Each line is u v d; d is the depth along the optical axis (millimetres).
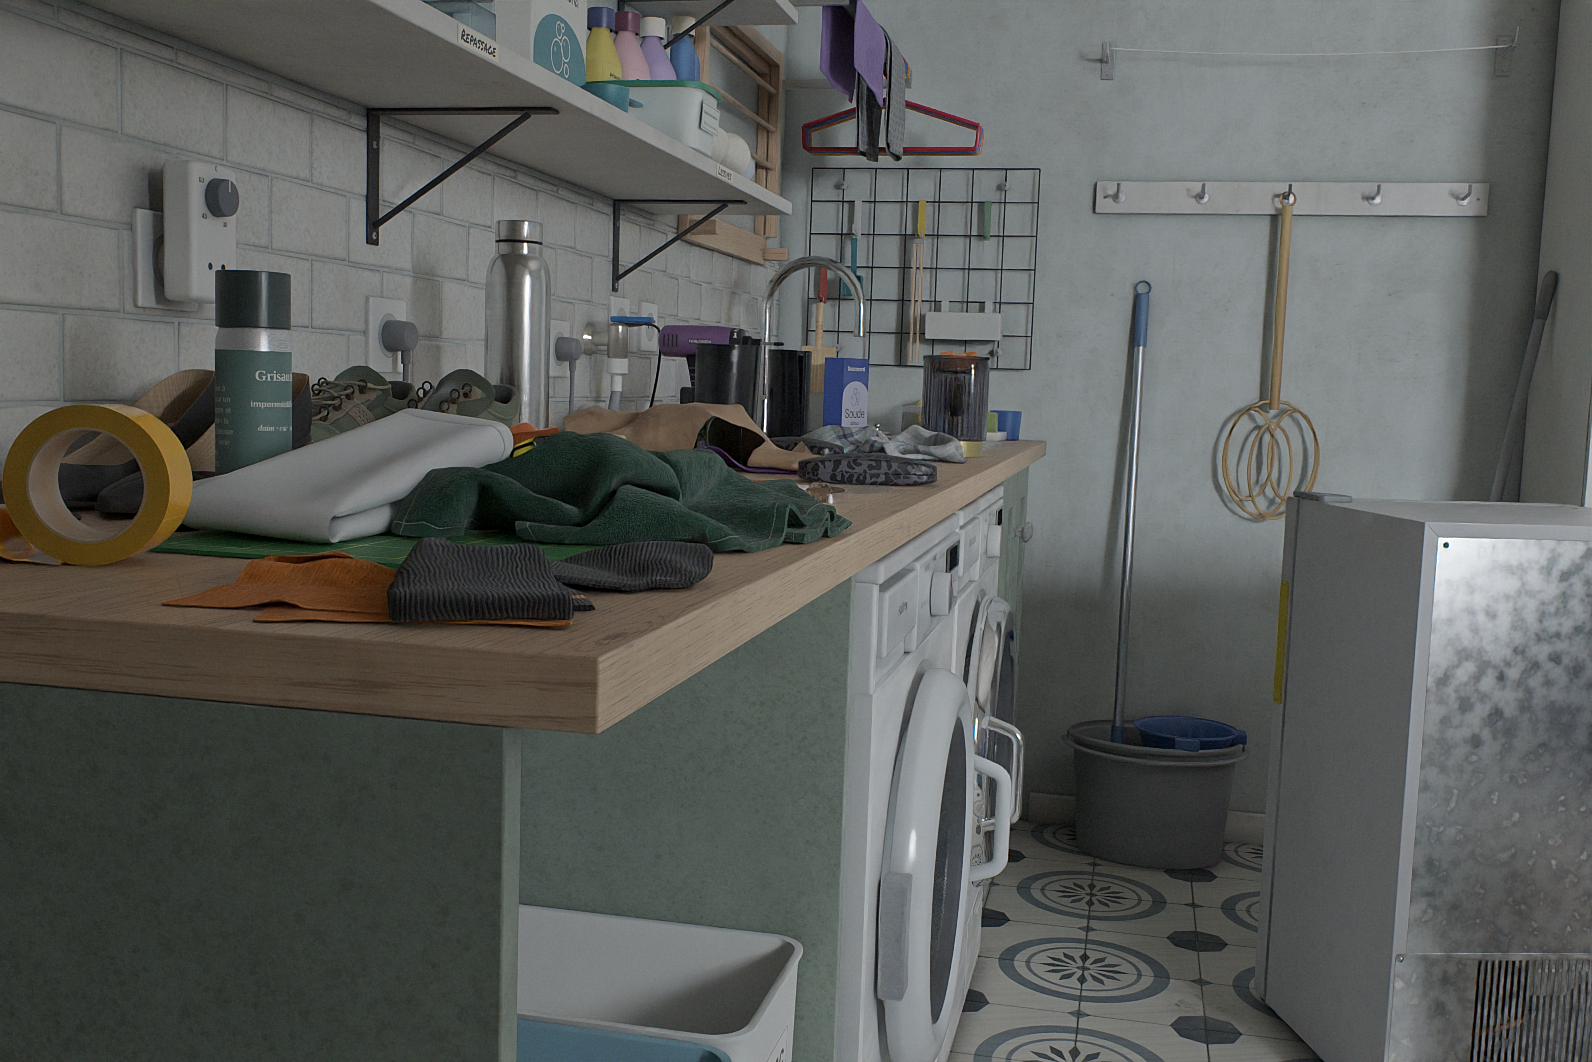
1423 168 3237
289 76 1497
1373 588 2162
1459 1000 2097
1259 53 3289
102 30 1242
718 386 2269
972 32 3421
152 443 814
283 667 636
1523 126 3186
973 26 3419
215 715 645
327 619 662
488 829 622
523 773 1448
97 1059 675
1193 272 3362
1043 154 3410
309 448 1019
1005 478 2409
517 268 1635
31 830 672
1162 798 3205
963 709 1744
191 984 660
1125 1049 2337
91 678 657
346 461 1014
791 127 3532
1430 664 2043
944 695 1634
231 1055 659
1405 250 3260
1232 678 3424
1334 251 3292
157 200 1323
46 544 815
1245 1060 2312
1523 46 3172
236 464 1079
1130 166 3371
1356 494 3328
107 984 670
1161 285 3379
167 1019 665
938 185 3469
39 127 1178
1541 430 3092
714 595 789
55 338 1208
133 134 1287
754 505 1061
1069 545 3478
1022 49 3400
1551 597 2049
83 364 1242
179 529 996
